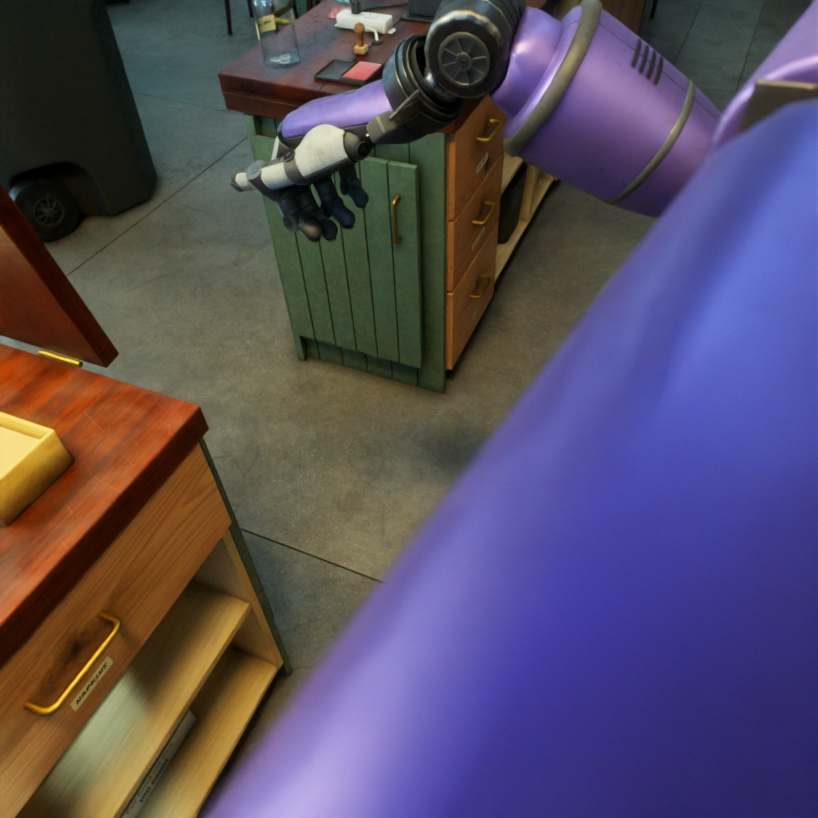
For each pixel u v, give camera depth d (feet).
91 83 8.802
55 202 9.227
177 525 3.103
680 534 0.222
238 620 4.108
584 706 0.186
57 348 3.178
